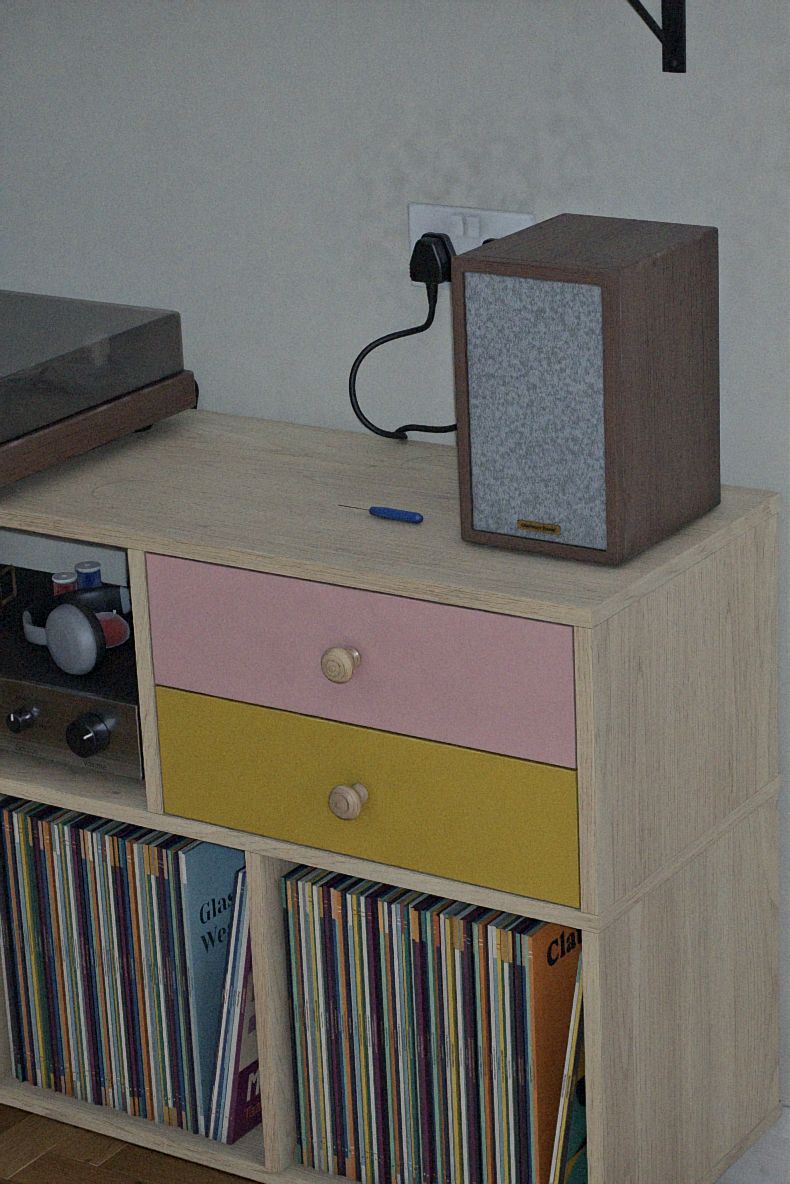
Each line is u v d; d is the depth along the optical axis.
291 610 2.771
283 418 3.206
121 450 3.104
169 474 3.016
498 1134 2.855
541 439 2.685
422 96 2.989
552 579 2.665
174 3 3.121
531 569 2.693
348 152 3.058
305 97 3.066
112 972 3.076
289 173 3.106
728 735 2.854
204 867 3.001
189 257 3.210
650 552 2.723
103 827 3.039
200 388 3.256
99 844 3.029
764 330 2.858
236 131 3.127
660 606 2.696
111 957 3.070
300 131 3.082
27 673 3.072
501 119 2.947
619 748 2.669
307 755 2.813
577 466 2.672
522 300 2.652
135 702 2.977
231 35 3.094
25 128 3.281
